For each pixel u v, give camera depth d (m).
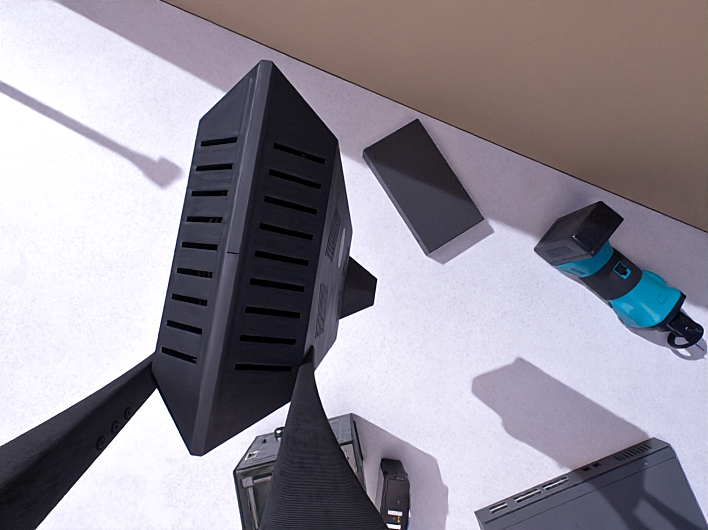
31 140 0.629
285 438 0.091
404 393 0.608
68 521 0.566
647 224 0.658
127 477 0.576
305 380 0.118
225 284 0.118
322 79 0.664
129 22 0.660
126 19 0.661
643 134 0.509
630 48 0.404
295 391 0.112
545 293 0.636
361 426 0.599
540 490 0.585
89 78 0.646
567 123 0.546
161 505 0.573
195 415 0.115
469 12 0.440
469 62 0.511
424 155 0.626
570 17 0.398
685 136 0.485
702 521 0.574
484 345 0.622
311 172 0.130
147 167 0.632
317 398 0.108
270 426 0.593
